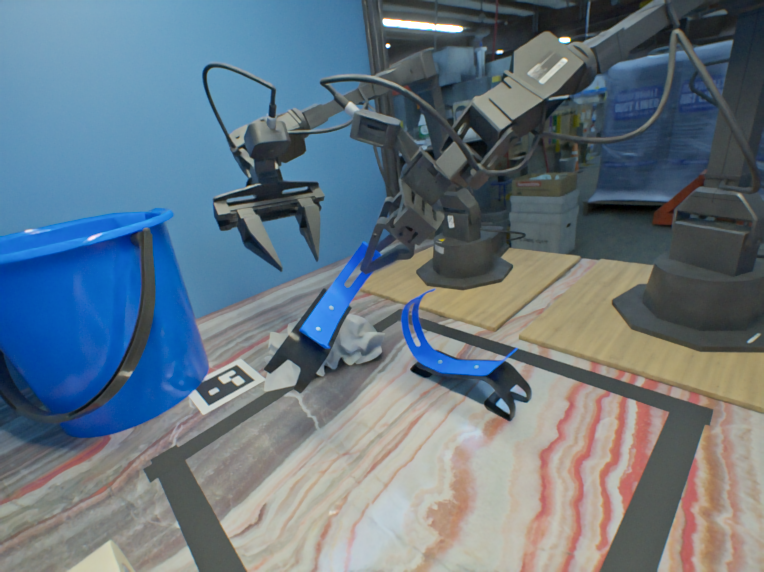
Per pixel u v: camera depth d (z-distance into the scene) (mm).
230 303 879
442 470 378
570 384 467
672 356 475
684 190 2944
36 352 438
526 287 721
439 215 400
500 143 351
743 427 375
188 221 780
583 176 5853
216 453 444
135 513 382
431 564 298
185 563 327
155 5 670
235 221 490
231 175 822
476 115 362
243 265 883
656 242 2863
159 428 501
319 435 447
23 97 579
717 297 480
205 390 568
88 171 651
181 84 722
